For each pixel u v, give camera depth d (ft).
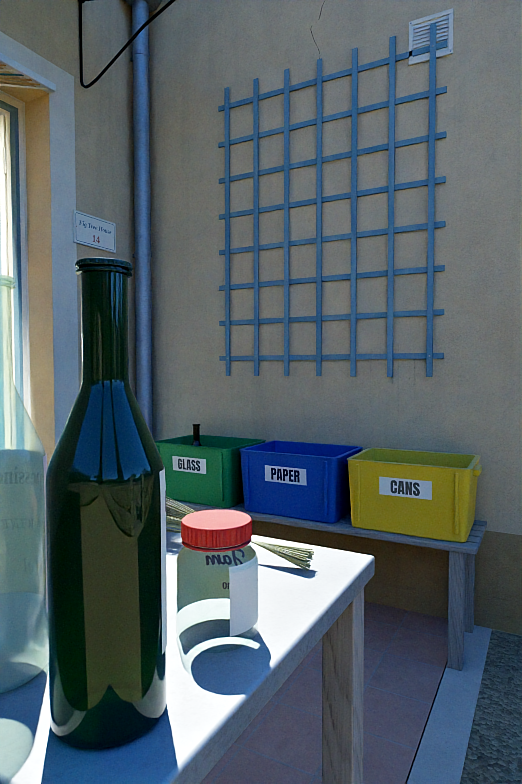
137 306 8.298
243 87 7.630
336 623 1.998
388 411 6.769
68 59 7.278
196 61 8.007
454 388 6.369
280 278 7.449
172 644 1.411
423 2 6.387
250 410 7.761
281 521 6.280
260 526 7.745
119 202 8.187
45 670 1.290
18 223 7.241
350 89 6.863
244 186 7.679
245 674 1.272
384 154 6.679
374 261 6.789
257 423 7.712
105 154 7.913
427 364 6.462
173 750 1.019
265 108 7.470
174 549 2.153
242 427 7.838
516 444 6.063
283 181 7.374
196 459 6.919
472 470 5.488
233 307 7.841
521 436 6.035
